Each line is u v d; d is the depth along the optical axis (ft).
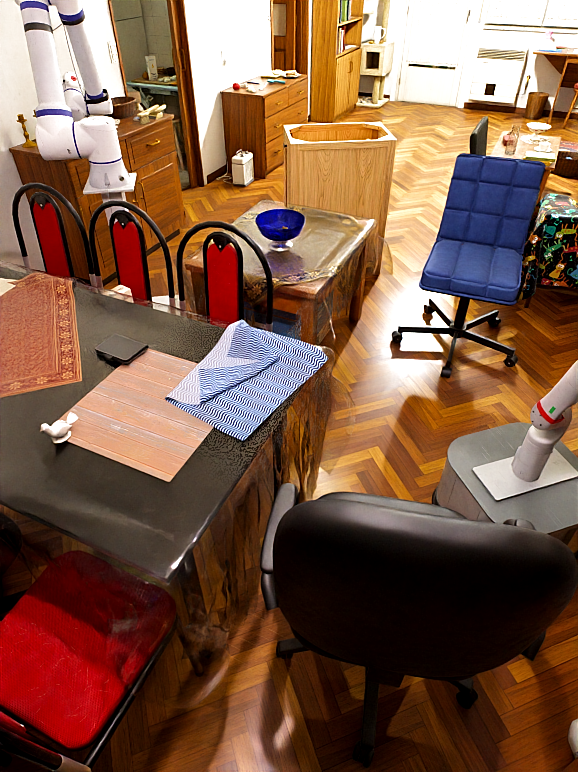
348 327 10.117
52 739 3.588
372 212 10.746
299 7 18.772
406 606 2.715
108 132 7.874
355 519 2.522
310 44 19.749
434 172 16.790
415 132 20.251
